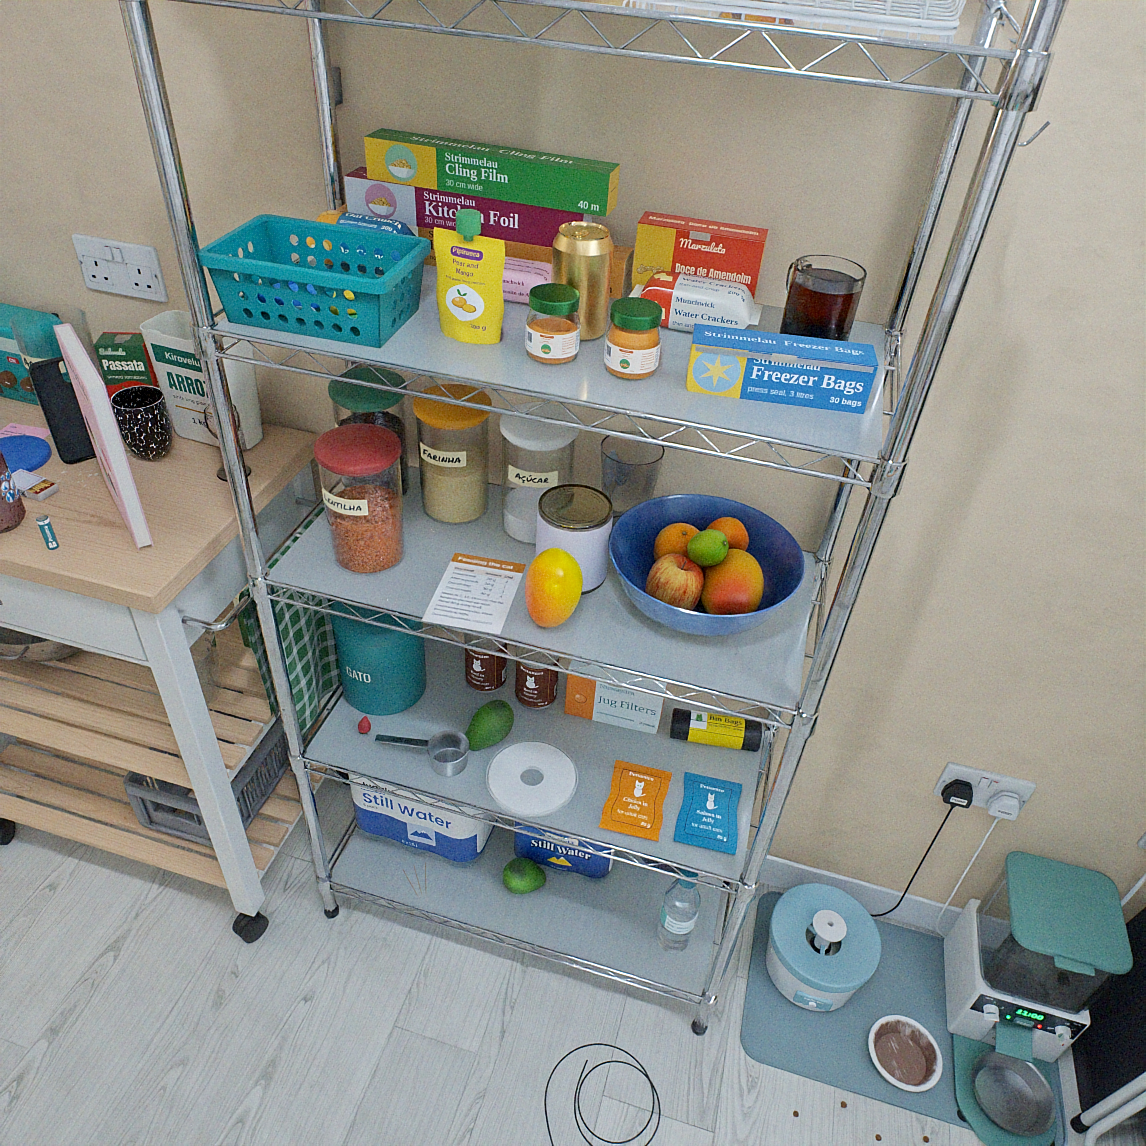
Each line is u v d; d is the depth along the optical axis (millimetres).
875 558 1318
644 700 1472
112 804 1724
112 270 1374
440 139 1081
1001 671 1379
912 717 1486
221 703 1551
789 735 1101
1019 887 1509
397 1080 1531
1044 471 1166
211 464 1362
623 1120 1505
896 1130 1519
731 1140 1492
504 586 1213
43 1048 1536
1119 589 1239
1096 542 1206
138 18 781
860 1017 1662
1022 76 626
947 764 1522
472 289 942
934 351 761
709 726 1479
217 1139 1447
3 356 1411
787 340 904
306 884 1803
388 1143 1457
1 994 1601
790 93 984
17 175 1328
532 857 1687
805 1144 1494
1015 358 1089
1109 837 1527
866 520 881
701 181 1066
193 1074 1519
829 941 1647
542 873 1670
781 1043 1617
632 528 1232
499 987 1666
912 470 1217
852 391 893
